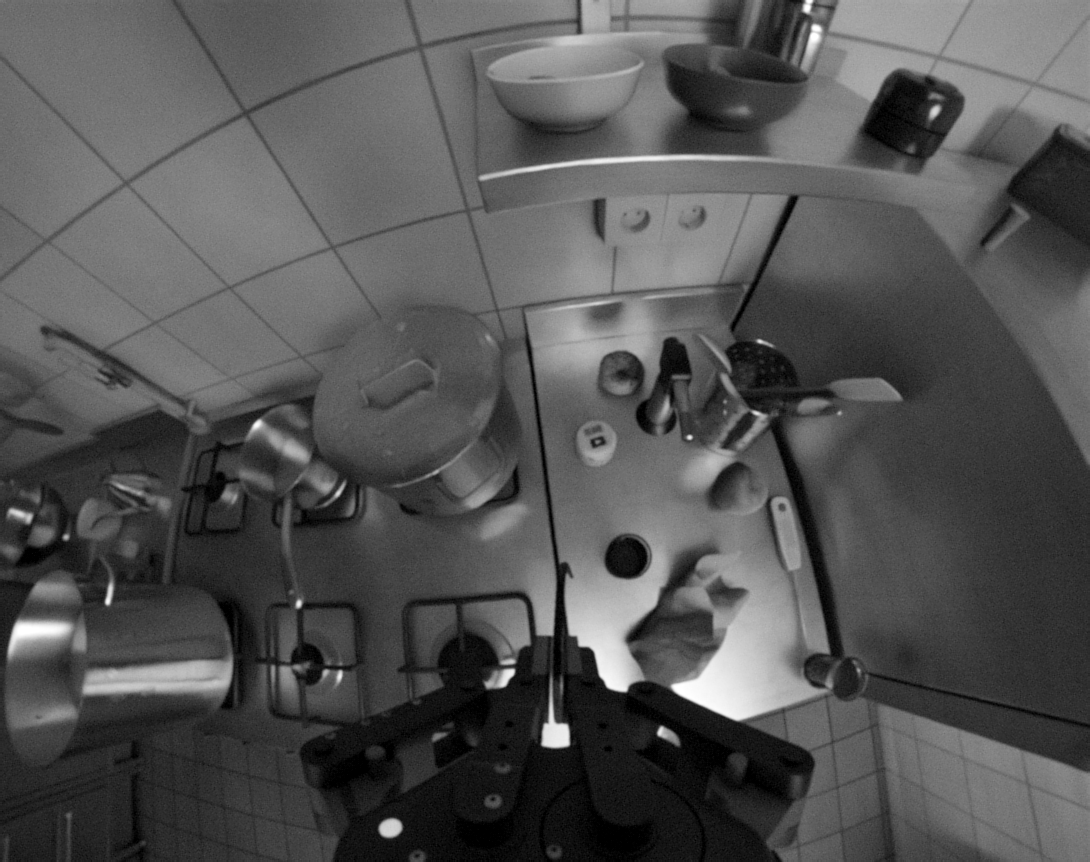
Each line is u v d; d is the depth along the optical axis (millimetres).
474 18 215
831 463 449
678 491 560
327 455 401
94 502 613
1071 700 130
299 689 470
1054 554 156
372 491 633
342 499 633
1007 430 193
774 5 156
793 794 55
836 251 357
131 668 312
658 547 531
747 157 170
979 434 220
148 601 391
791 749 62
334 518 604
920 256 244
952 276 217
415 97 275
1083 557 135
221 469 687
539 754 74
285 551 449
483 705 100
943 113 138
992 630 203
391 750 74
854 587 408
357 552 593
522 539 578
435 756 89
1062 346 165
